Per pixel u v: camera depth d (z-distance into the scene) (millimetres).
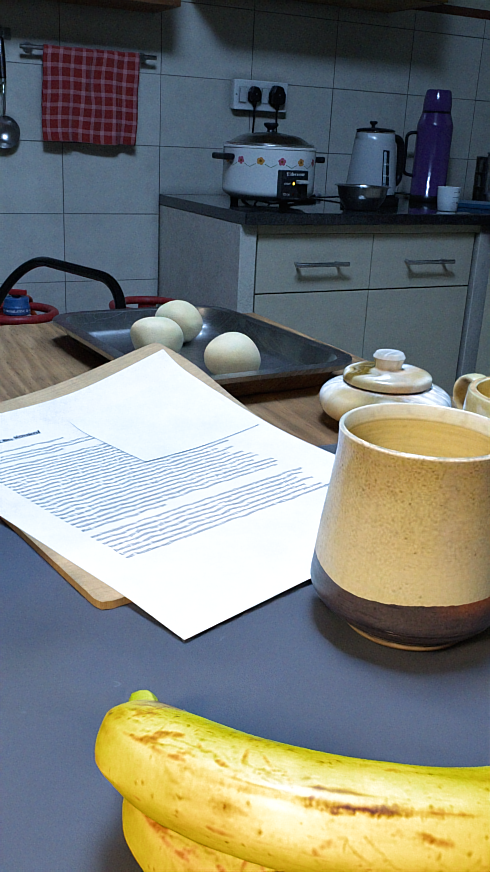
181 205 2498
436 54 2922
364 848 191
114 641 358
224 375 675
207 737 215
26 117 2397
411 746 304
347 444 346
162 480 514
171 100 2564
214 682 334
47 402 608
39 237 2518
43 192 2482
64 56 2347
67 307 2624
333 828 192
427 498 328
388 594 339
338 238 2342
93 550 424
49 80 2349
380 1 2571
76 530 444
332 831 192
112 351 731
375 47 2811
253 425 601
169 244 2617
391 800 195
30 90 2379
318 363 778
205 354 732
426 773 205
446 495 328
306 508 485
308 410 679
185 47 2533
